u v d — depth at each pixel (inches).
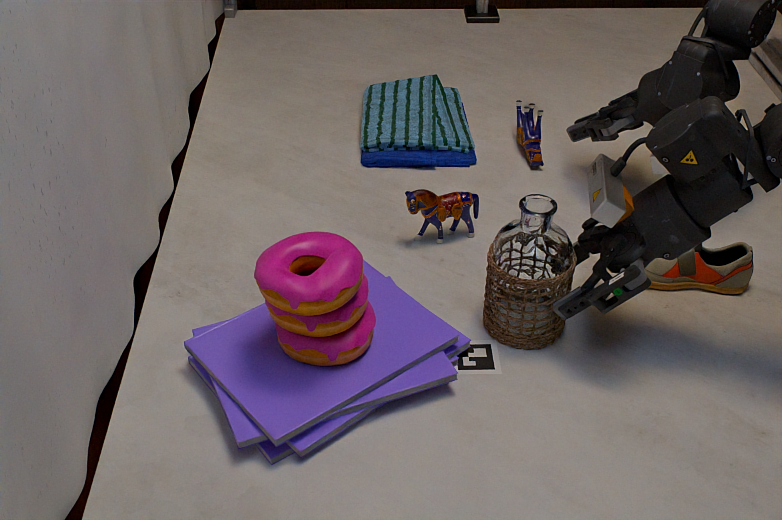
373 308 38.62
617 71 59.74
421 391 36.81
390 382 35.67
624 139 52.79
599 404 36.30
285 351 35.87
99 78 36.65
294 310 33.19
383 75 59.09
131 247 41.86
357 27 65.05
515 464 33.88
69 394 32.45
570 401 36.42
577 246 39.03
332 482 33.17
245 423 33.95
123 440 34.69
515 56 61.44
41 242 30.07
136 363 37.98
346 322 34.62
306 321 34.05
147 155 44.07
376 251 44.18
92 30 35.54
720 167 33.57
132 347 38.74
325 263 33.77
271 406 34.15
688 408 36.15
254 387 34.92
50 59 29.96
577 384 37.17
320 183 48.92
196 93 64.67
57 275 31.66
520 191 48.41
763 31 40.49
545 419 35.65
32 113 28.91
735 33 40.10
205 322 40.03
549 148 51.94
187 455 34.13
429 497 32.67
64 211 31.77
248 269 43.01
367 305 36.63
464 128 52.42
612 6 75.50
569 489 32.99
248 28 64.81
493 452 34.33
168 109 48.91
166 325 39.86
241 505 32.35
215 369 35.68
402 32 64.42
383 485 33.08
